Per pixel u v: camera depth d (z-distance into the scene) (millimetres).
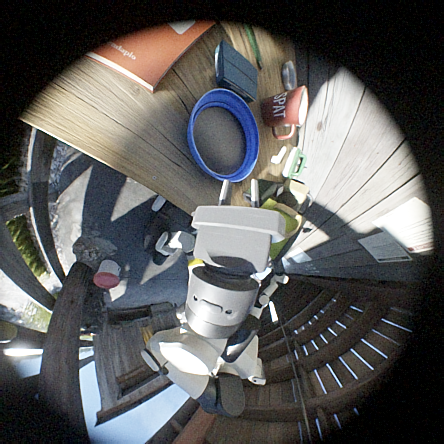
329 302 460
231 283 73
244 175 159
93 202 323
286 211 230
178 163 106
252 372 106
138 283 1268
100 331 368
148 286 1493
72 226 258
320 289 781
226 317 60
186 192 156
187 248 483
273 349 566
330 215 241
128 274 1015
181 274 1856
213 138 88
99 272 504
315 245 544
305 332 423
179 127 59
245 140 105
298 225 187
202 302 67
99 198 344
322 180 169
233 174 161
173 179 124
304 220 194
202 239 95
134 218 662
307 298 915
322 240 419
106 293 903
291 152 161
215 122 64
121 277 958
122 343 875
